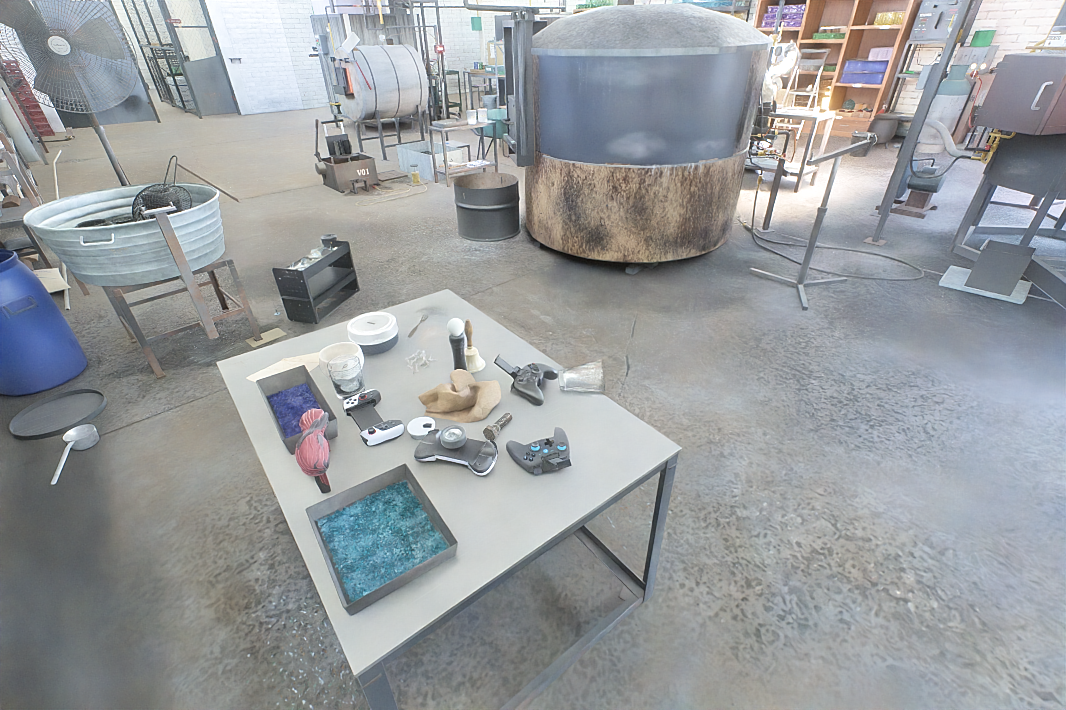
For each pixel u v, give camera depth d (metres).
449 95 13.533
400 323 1.768
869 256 3.952
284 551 1.813
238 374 1.522
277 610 1.631
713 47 2.940
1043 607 1.610
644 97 3.067
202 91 10.302
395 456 1.219
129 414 2.477
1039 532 1.838
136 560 1.798
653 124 3.143
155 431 2.369
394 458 1.214
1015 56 3.125
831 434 2.273
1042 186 3.346
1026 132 3.102
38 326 2.533
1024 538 1.817
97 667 1.505
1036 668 1.464
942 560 1.746
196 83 10.193
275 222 4.889
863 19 7.489
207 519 1.939
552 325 3.136
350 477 1.165
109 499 2.033
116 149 7.886
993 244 3.448
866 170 6.133
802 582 1.682
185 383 2.684
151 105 9.866
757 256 3.995
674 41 2.950
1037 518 1.888
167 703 1.420
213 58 10.216
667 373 2.686
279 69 11.012
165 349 2.973
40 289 2.555
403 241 4.411
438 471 1.176
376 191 5.766
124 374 2.765
